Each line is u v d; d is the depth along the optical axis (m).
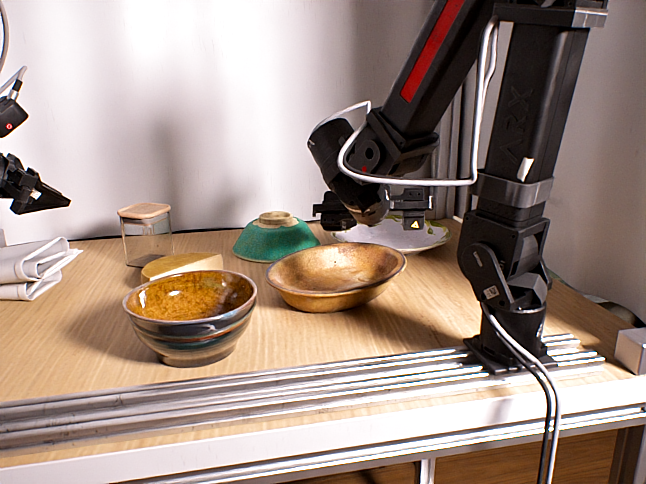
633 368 0.563
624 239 0.701
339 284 0.788
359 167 0.619
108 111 0.994
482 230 0.519
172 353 0.564
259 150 1.065
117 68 0.968
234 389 0.526
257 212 1.104
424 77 0.537
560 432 0.572
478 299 0.529
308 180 1.118
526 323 0.521
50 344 0.649
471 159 0.502
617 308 2.354
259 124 1.050
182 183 1.067
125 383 0.565
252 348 0.630
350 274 0.824
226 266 0.891
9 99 0.685
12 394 0.550
